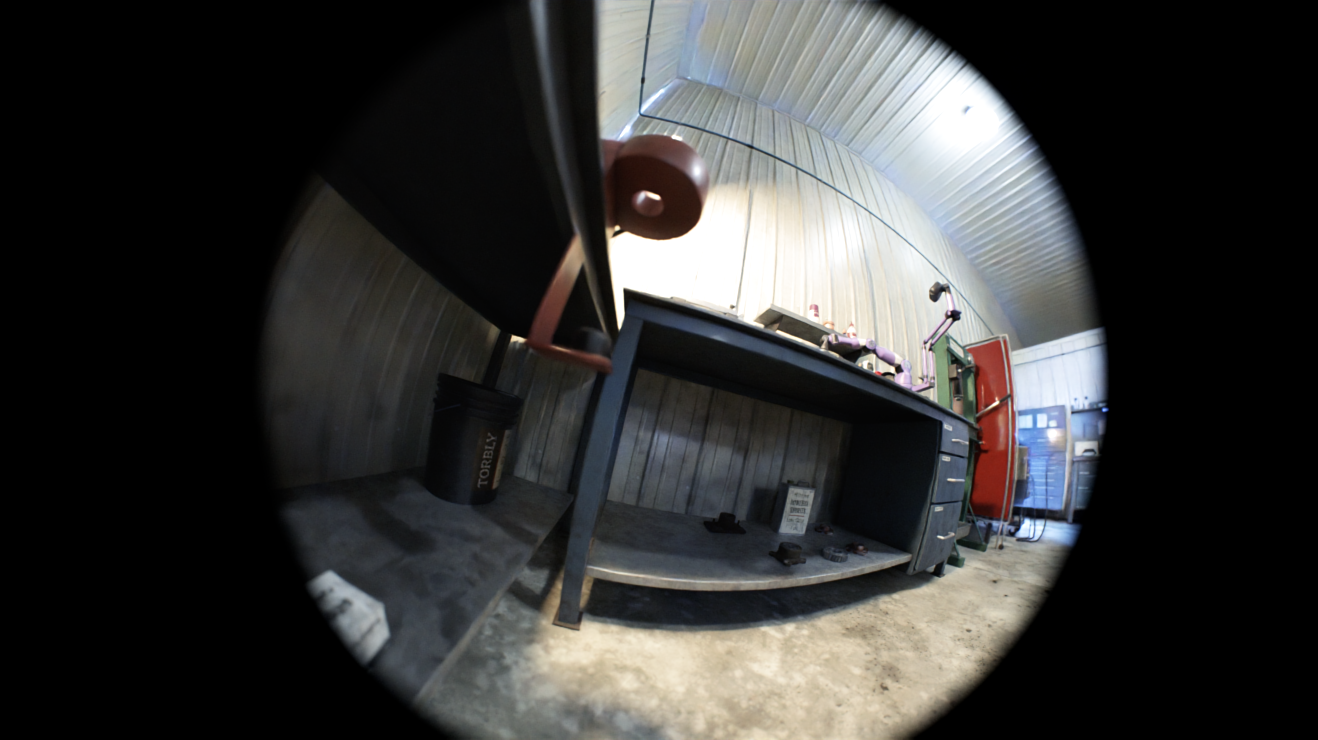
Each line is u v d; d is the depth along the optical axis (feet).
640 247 4.477
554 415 3.647
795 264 5.155
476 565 1.090
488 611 0.816
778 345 2.164
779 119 6.896
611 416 1.796
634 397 3.997
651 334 2.737
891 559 2.178
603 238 1.298
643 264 4.424
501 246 1.456
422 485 1.628
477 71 0.315
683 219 1.361
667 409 4.064
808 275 5.188
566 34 0.275
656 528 2.786
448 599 0.710
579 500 1.645
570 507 3.164
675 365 3.832
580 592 1.500
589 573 1.600
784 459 4.270
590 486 1.680
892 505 2.945
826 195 6.121
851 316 5.270
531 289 2.132
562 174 0.718
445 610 0.633
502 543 1.469
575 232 1.061
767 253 5.049
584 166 0.811
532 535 1.776
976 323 7.805
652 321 1.979
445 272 1.819
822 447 4.438
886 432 3.539
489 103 0.457
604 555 1.858
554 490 3.095
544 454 3.513
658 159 0.970
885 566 2.108
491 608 0.854
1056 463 3.245
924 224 8.068
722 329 2.080
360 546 0.582
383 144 0.431
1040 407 5.038
